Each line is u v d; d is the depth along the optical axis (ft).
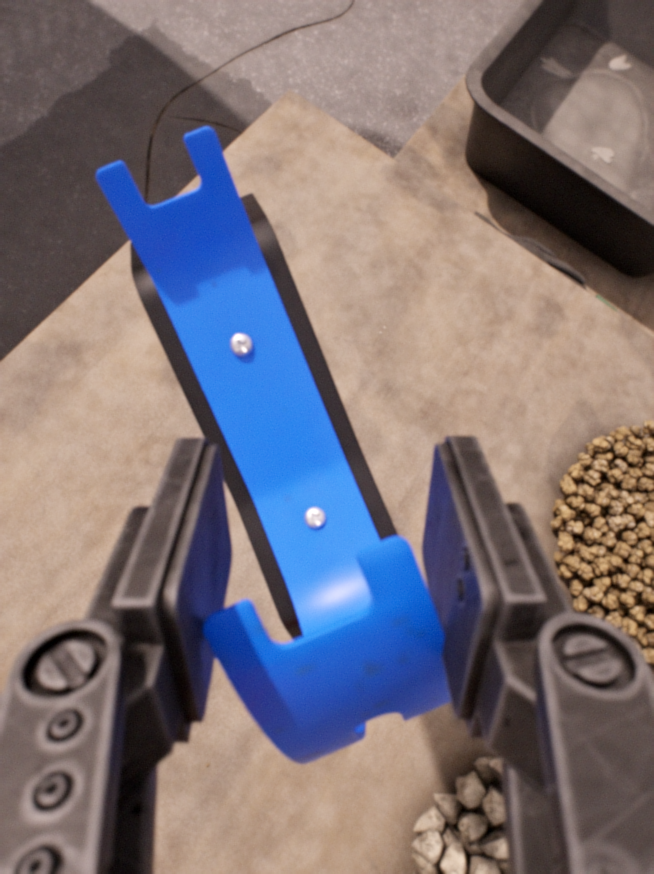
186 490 0.285
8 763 0.181
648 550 1.522
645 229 3.110
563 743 0.186
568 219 3.379
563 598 0.260
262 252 0.598
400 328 1.688
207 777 1.211
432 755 1.323
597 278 3.455
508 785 0.246
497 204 3.473
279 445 0.635
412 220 1.832
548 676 0.207
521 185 3.367
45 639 0.220
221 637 0.287
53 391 1.404
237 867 1.172
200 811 1.189
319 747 0.349
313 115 1.885
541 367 1.755
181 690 0.264
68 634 0.226
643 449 1.676
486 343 1.738
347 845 1.227
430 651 0.314
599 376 1.793
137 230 0.545
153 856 0.232
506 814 0.244
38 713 0.195
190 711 0.274
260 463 0.637
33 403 1.385
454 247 1.834
